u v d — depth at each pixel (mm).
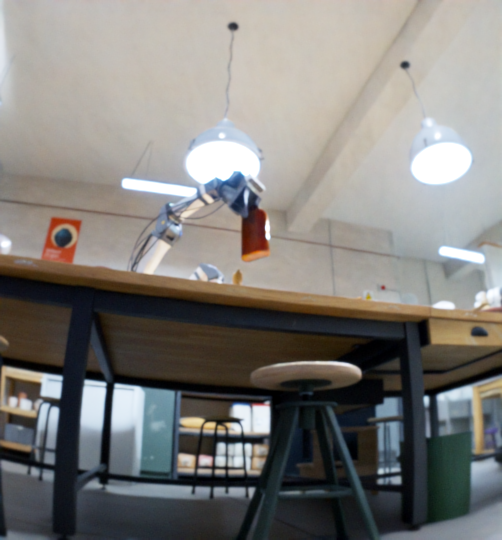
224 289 1195
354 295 5235
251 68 3419
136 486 2569
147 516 1455
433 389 2987
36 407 3422
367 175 4753
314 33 3030
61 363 2315
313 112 3889
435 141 2250
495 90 3289
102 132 4169
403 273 6440
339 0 2703
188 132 4204
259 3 2788
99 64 3323
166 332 1554
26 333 1722
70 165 4664
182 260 4846
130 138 4274
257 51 3241
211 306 1238
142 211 4989
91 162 4629
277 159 4578
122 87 3603
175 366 2138
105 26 2942
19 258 1072
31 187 4737
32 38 2948
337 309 1278
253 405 3986
